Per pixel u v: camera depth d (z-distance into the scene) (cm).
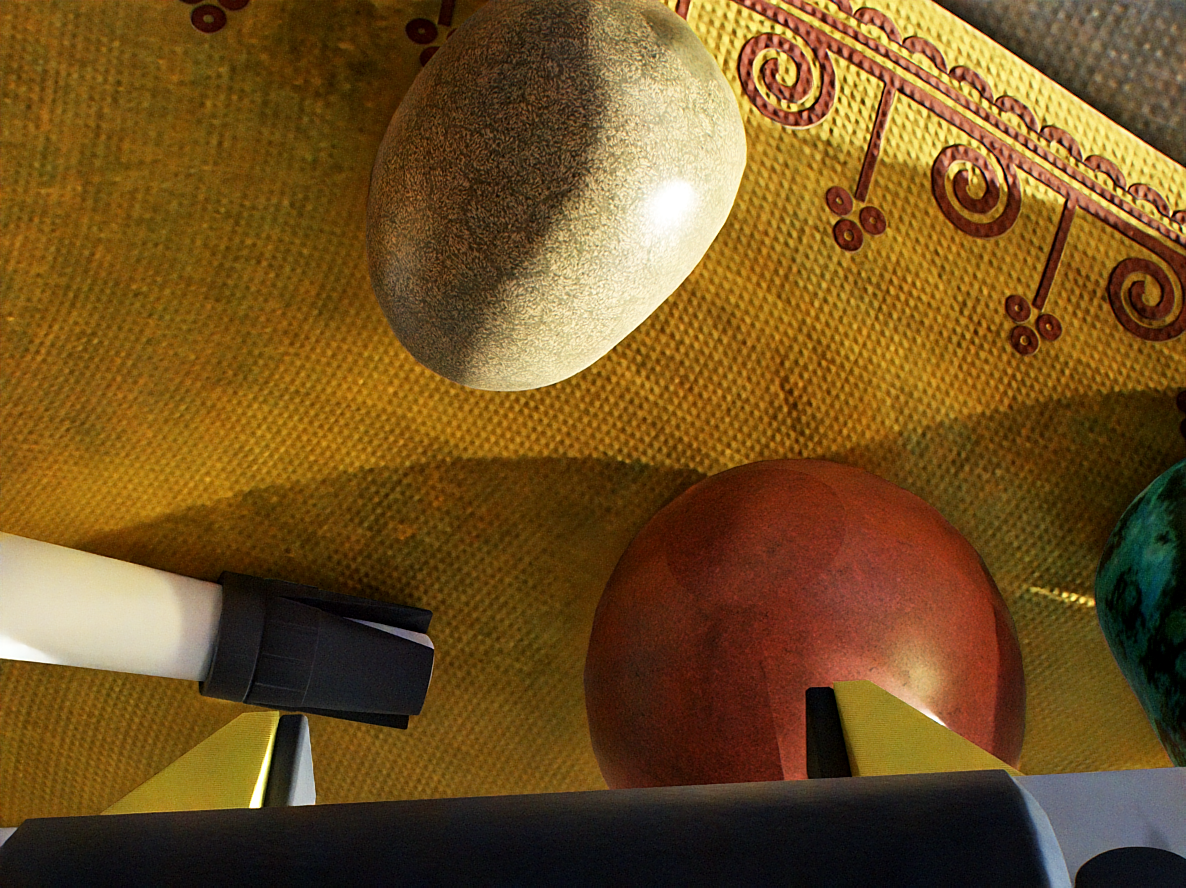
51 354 37.8
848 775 18.0
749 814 9.9
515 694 41.6
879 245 35.6
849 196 35.1
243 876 9.7
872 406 37.5
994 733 35.3
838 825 9.7
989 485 38.3
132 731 42.7
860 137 34.5
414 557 39.9
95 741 42.9
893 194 35.0
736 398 37.6
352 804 10.5
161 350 37.7
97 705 42.4
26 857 10.0
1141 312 36.0
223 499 39.4
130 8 34.0
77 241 36.5
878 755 17.7
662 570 35.1
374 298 36.9
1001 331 36.5
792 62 33.8
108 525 39.8
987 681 35.0
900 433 37.8
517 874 9.6
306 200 35.9
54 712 42.5
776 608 34.1
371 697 39.3
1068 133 34.2
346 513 39.4
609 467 38.6
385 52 34.2
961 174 34.8
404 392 37.9
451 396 37.9
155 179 35.8
